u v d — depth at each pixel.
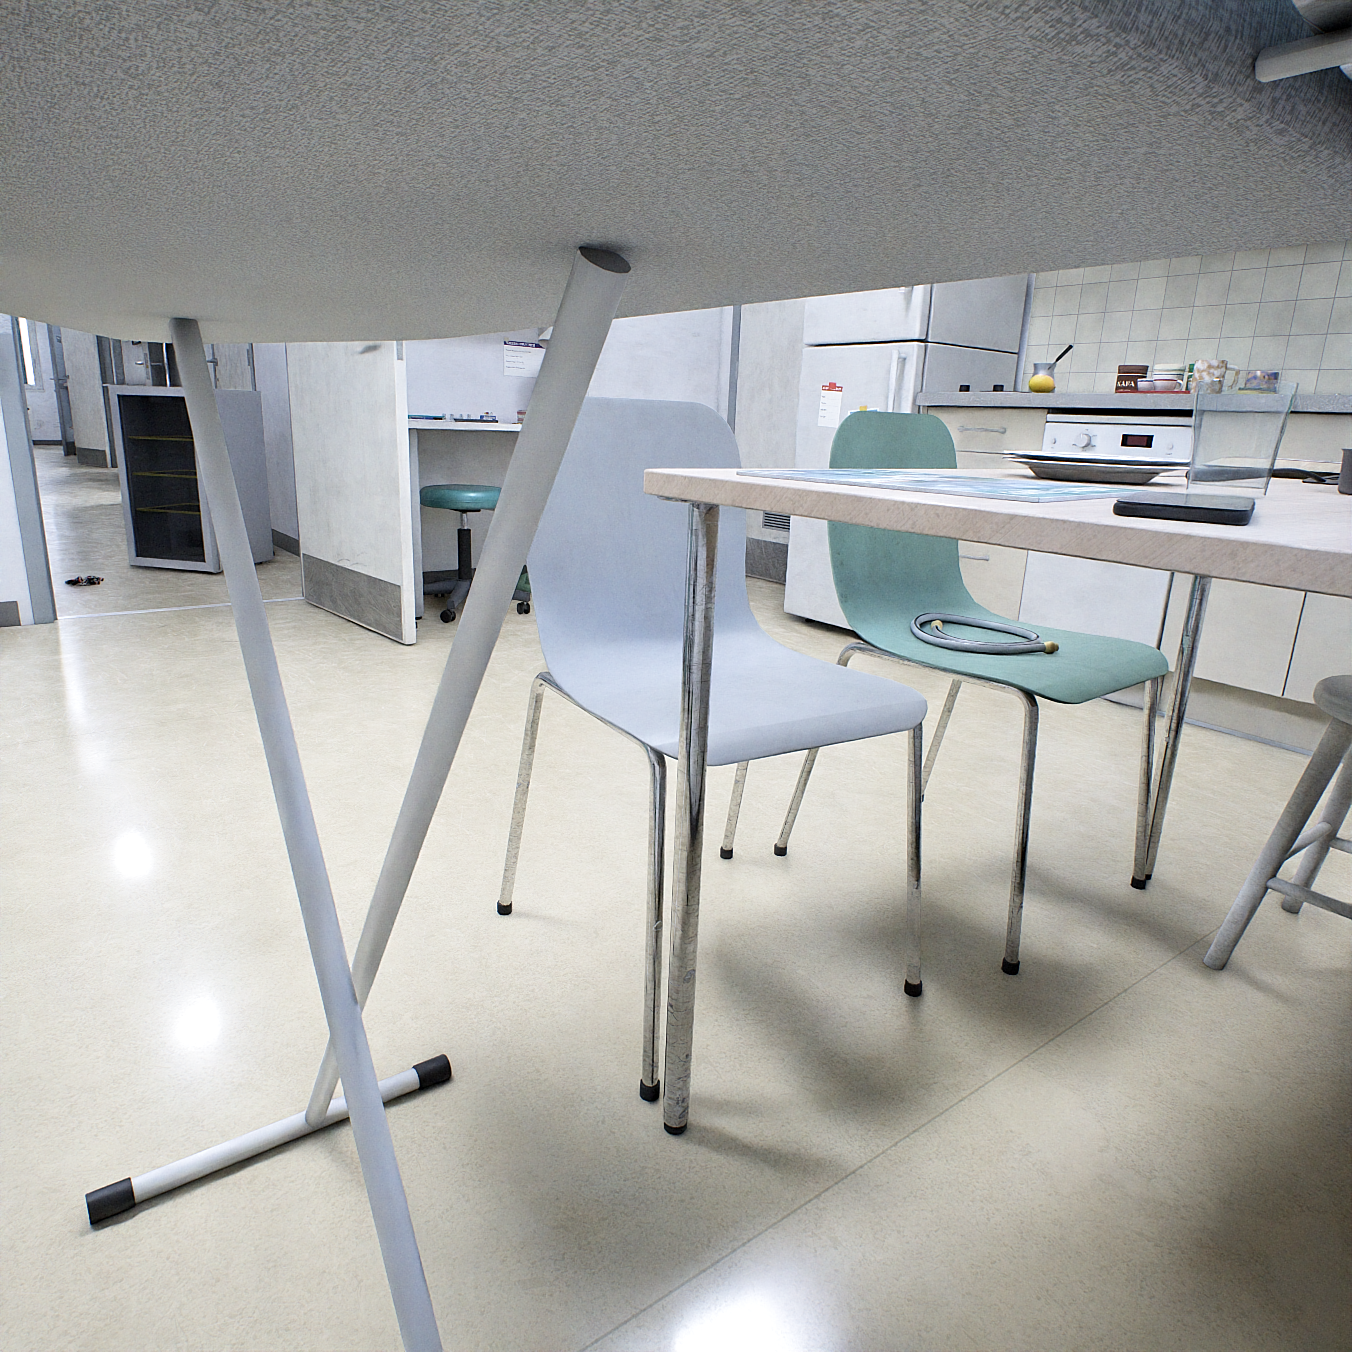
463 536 3.681
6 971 1.283
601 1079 1.122
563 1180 0.970
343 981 0.605
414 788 0.582
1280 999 1.333
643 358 4.522
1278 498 0.803
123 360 9.176
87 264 0.446
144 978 1.281
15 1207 0.907
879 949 1.427
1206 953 1.448
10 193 0.295
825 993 1.311
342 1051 0.593
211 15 0.155
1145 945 1.465
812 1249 0.899
